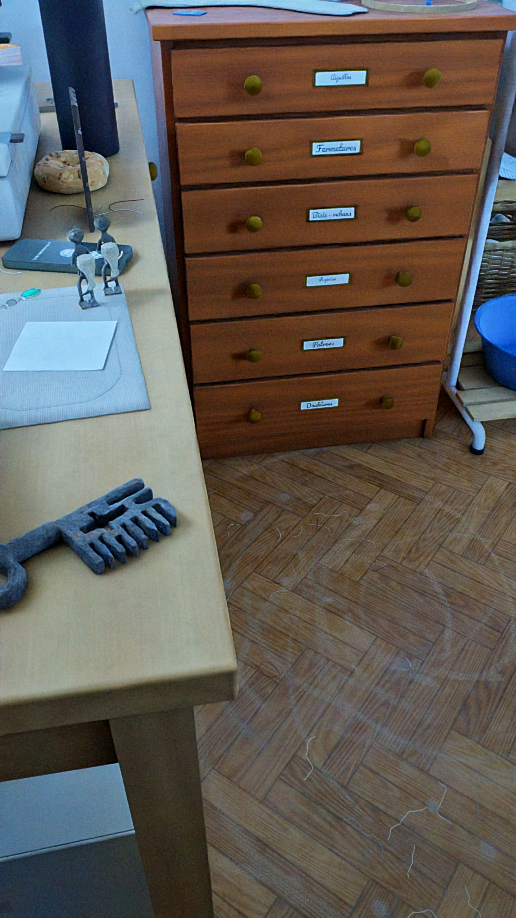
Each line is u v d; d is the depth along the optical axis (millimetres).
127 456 460
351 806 1027
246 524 1466
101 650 347
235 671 342
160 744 410
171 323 594
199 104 1138
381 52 1137
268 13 1134
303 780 1056
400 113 1205
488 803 1031
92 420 490
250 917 919
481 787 1049
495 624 1274
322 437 1640
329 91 1160
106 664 341
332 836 996
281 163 1217
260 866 966
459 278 1435
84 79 861
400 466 1608
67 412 494
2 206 684
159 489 436
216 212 1250
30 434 478
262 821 1011
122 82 1246
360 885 948
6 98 821
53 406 499
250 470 1596
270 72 1128
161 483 440
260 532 1448
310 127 1189
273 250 1321
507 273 2080
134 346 561
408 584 1344
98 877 714
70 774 717
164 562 391
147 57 1441
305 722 1128
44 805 694
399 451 1649
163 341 571
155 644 350
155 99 1429
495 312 1806
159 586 378
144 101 1489
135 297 629
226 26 1071
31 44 1393
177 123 1156
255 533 1446
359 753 1089
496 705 1151
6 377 528
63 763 427
